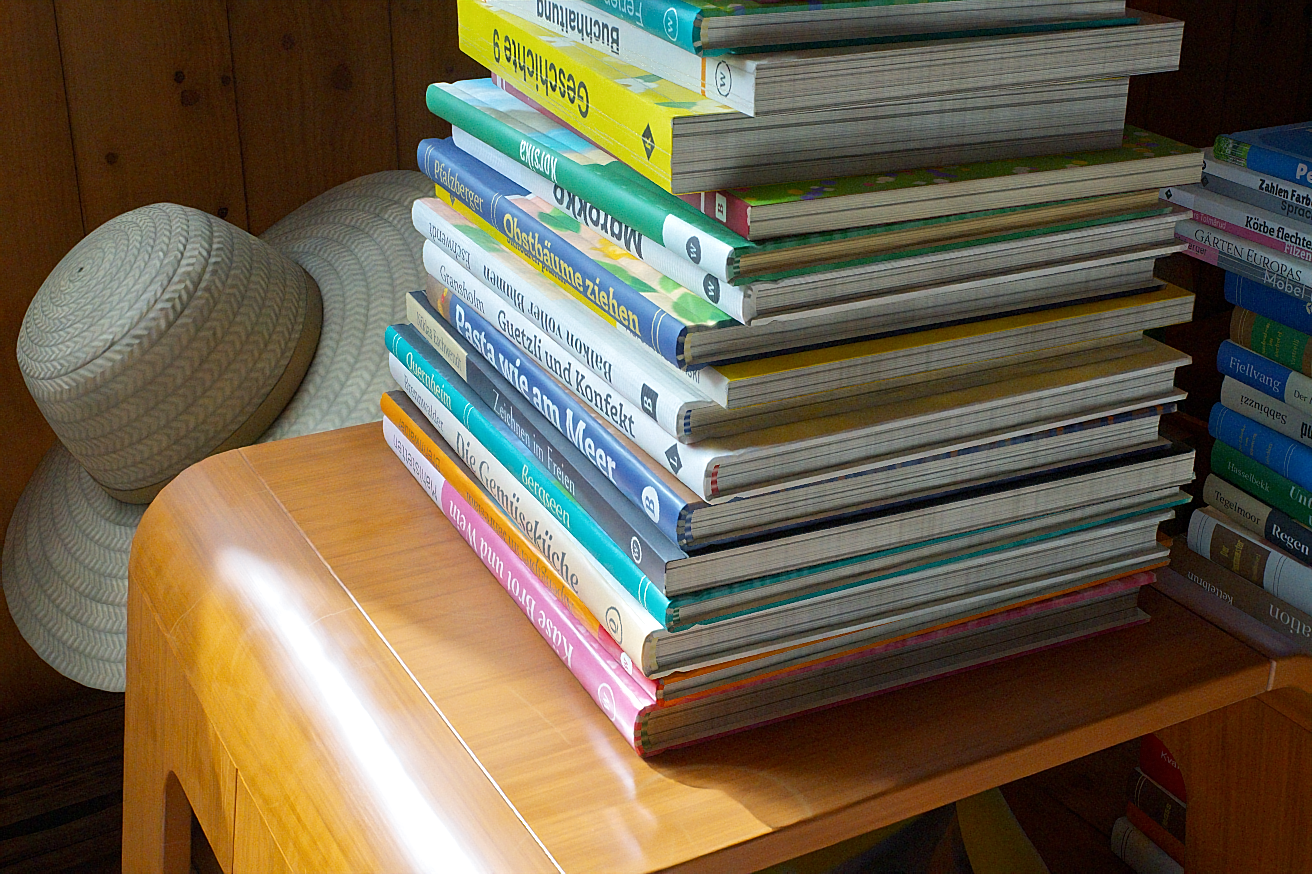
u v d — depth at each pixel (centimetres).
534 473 62.0
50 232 112.5
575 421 59.7
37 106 109.3
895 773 55.3
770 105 50.0
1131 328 58.2
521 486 63.6
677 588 53.5
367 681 60.5
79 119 111.0
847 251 52.3
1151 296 58.7
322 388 88.6
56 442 107.1
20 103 108.6
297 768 59.2
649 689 55.2
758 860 52.6
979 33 53.1
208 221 91.1
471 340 69.1
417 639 62.9
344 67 119.5
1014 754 56.6
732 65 50.4
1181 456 60.6
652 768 55.5
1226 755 71.5
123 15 110.2
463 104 67.0
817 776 55.1
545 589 62.3
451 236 68.8
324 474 75.8
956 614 60.3
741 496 53.1
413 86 122.9
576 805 53.6
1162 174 56.0
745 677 56.4
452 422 69.8
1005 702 59.2
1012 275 55.3
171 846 75.7
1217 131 171.8
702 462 52.3
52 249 112.9
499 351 66.0
